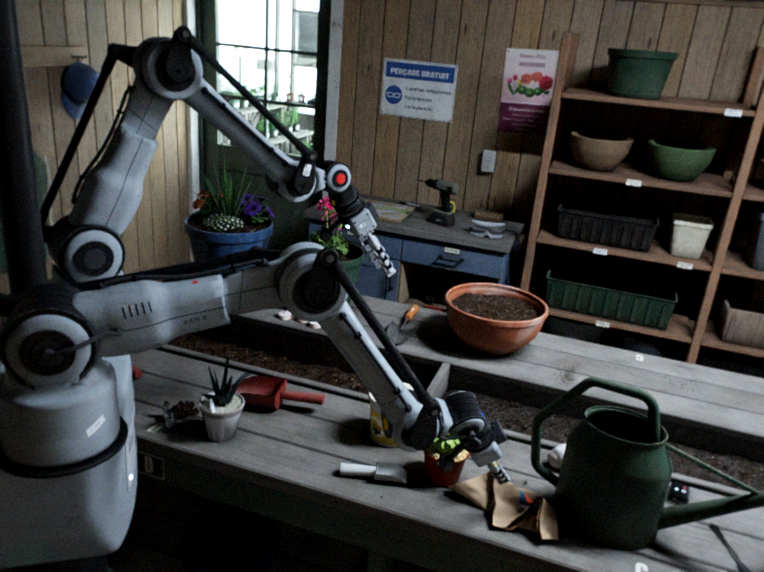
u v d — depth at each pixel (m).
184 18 4.086
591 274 3.496
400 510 1.407
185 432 1.604
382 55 3.767
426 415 1.104
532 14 3.450
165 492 2.430
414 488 1.477
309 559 2.185
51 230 1.222
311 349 2.165
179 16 4.052
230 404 1.574
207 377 1.850
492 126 3.691
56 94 3.299
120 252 1.218
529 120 3.615
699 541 1.398
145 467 1.620
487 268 3.384
